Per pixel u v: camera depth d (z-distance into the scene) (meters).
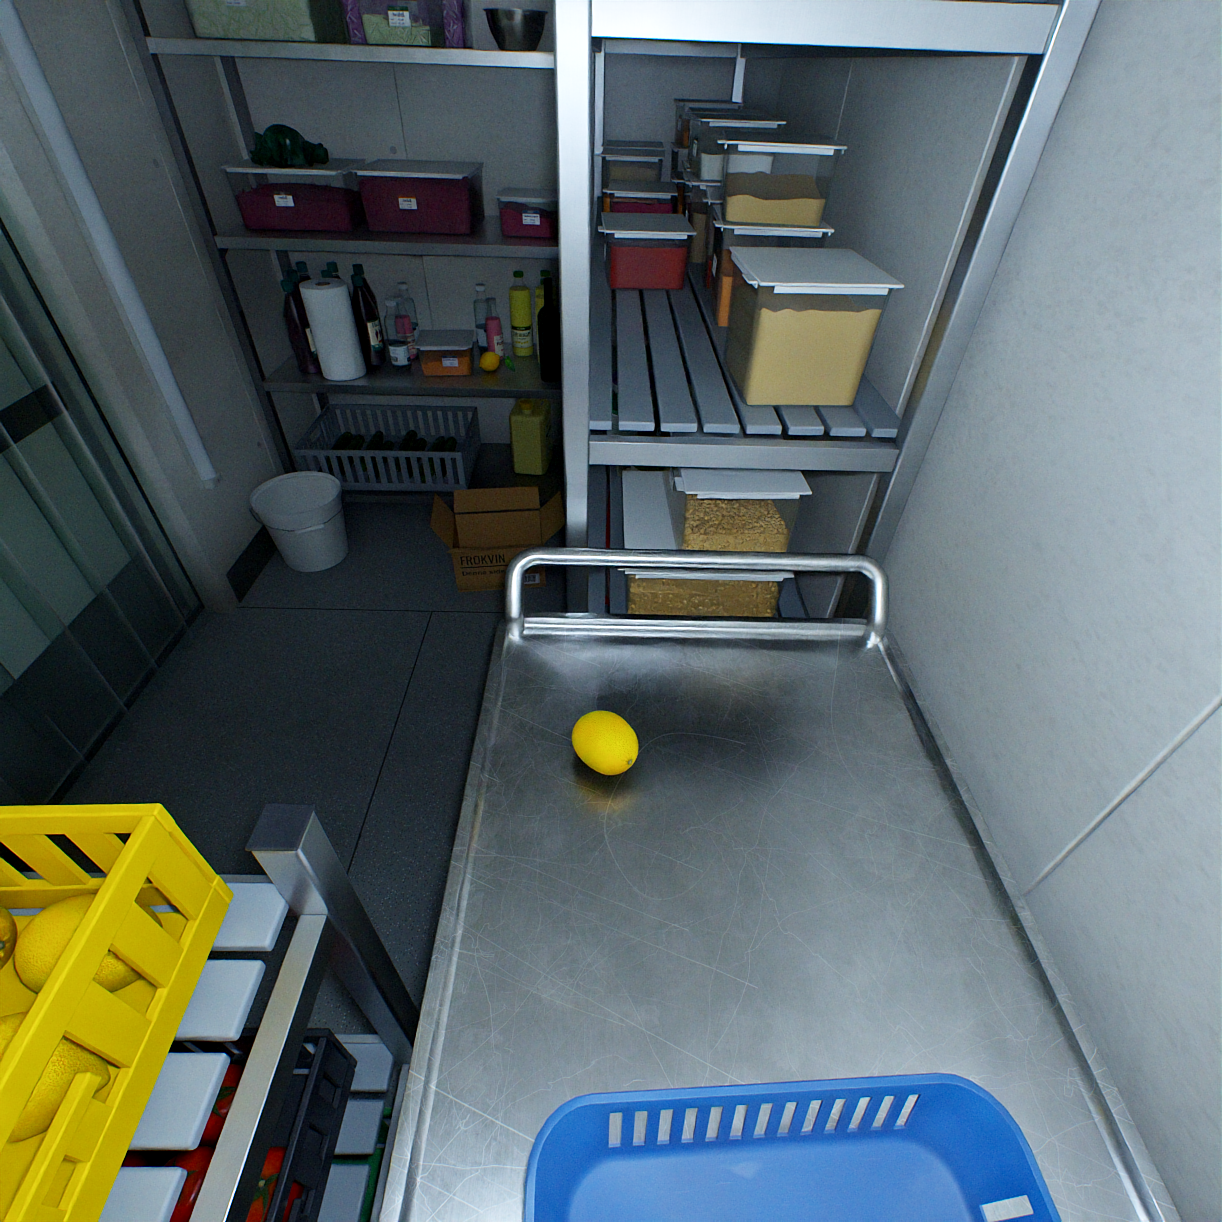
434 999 0.474
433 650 1.944
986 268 0.643
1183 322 0.451
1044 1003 0.496
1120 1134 0.428
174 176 1.730
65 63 1.377
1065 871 0.553
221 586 1.984
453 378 2.137
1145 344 0.483
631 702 0.718
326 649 1.934
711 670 0.759
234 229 1.865
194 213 1.755
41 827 0.375
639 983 0.499
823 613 1.164
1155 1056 0.461
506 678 0.740
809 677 0.755
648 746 0.672
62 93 1.371
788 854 0.585
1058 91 0.551
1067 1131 0.437
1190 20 0.451
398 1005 0.627
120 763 1.608
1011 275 0.644
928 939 0.531
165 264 1.702
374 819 1.511
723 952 0.519
